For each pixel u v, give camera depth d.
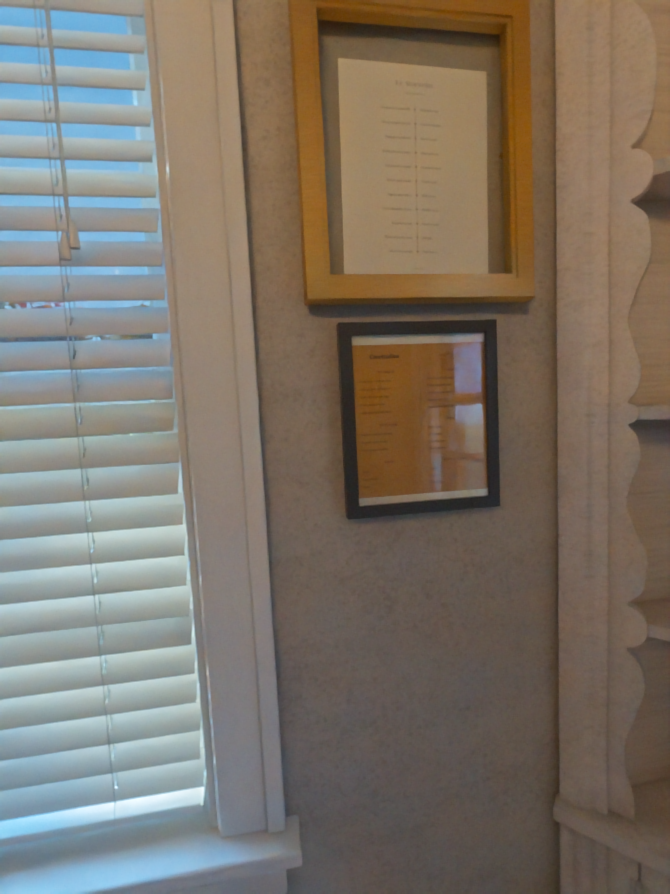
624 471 0.643
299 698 0.662
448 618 0.689
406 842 0.709
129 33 0.672
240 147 0.566
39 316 0.597
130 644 0.637
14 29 0.569
